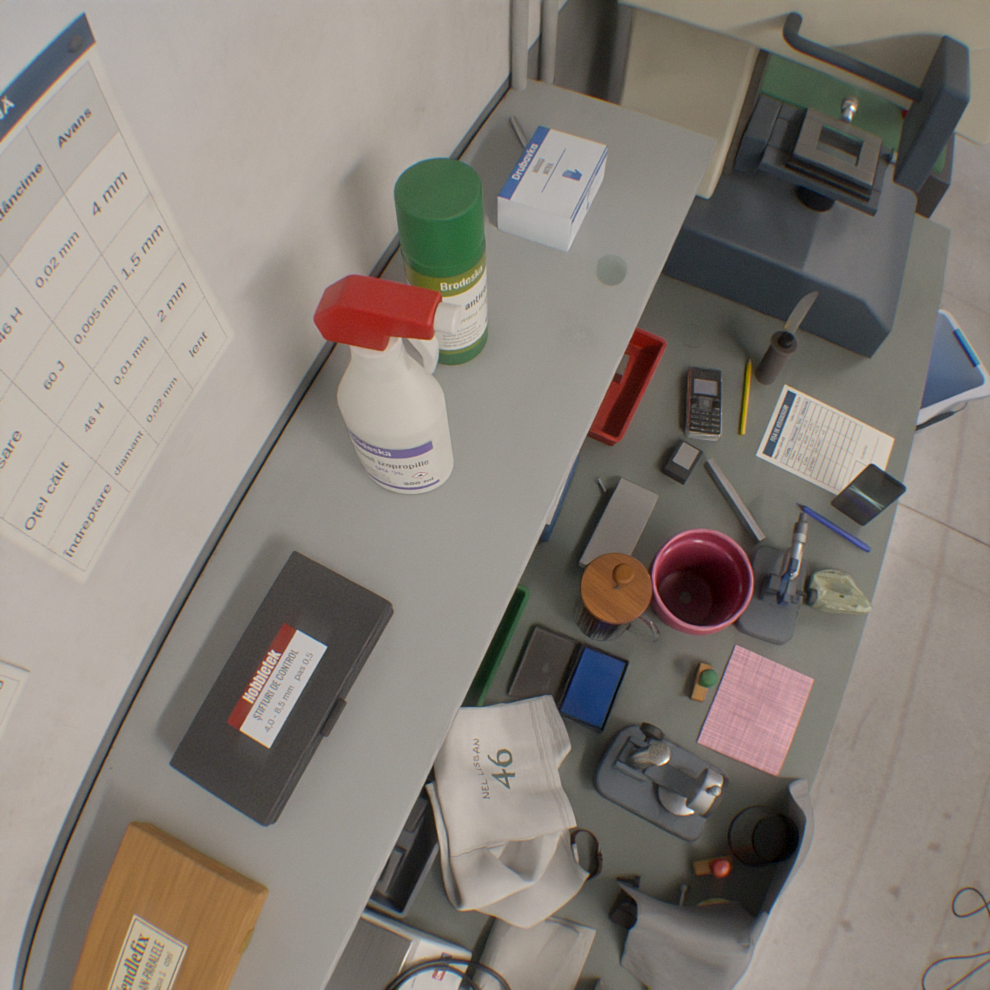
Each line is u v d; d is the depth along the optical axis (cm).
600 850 101.3
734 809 104.7
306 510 66.9
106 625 53.7
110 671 56.4
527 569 117.0
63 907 54.2
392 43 57.3
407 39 59.1
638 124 83.2
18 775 47.4
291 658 59.4
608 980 96.3
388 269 75.7
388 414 54.8
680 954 92.8
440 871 101.8
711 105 105.1
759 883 100.9
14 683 44.0
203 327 51.0
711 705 109.8
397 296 45.4
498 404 70.5
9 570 41.0
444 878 99.3
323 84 51.4
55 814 53.9
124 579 54.1
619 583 94.2
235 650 59.6
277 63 45.2
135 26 32.0
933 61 70.5
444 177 54.5
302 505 67.0
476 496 67.4
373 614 60.7
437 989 92.8
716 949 84.6
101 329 41.0
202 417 56.2
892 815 181.8
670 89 105.7
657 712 109.6
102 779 58.4
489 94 81.5
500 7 72.7
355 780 59.1
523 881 96.6
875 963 167.6
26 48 25.8
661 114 110.8
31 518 41.1
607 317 73.8
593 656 111.1
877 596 202.5
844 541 118.6
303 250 60.0
